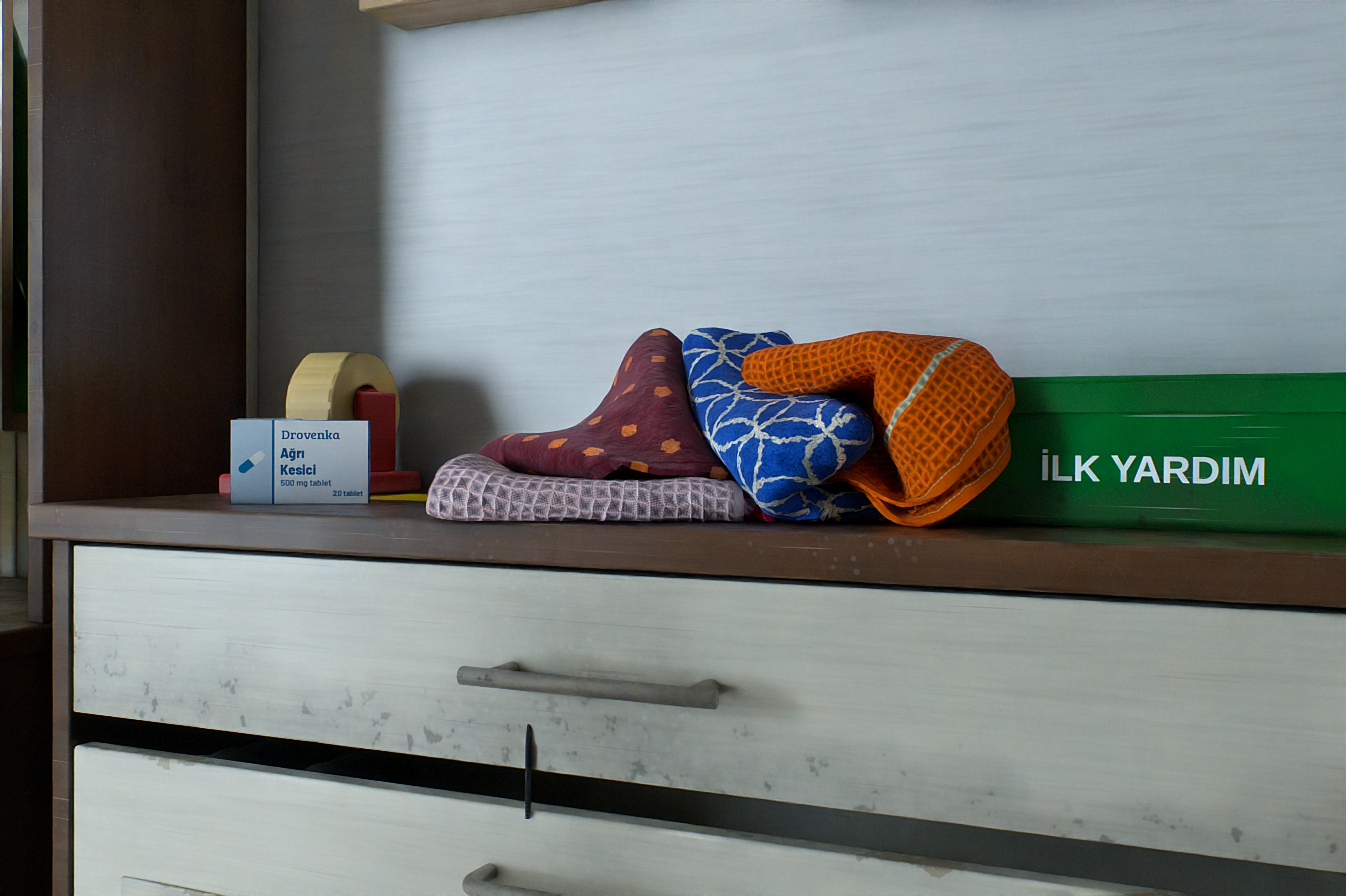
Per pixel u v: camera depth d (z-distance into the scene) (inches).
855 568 26.99
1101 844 36.53
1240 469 27.78
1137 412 28.60
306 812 33.47
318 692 33.28
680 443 31.59
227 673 34.51
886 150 39.31
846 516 30.23
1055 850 37.05
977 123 38.19
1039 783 25.96
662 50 42.32
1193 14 35.77
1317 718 23.92
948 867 26.85
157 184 44.62
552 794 43.73
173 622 35.27
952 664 26.66
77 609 36.73
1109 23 36.67
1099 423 29.09
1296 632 24.05
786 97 40.60
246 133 48.51
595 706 30.03
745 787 28.53
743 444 30.13
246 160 48.52
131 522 35.23
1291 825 24.11
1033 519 29.81
